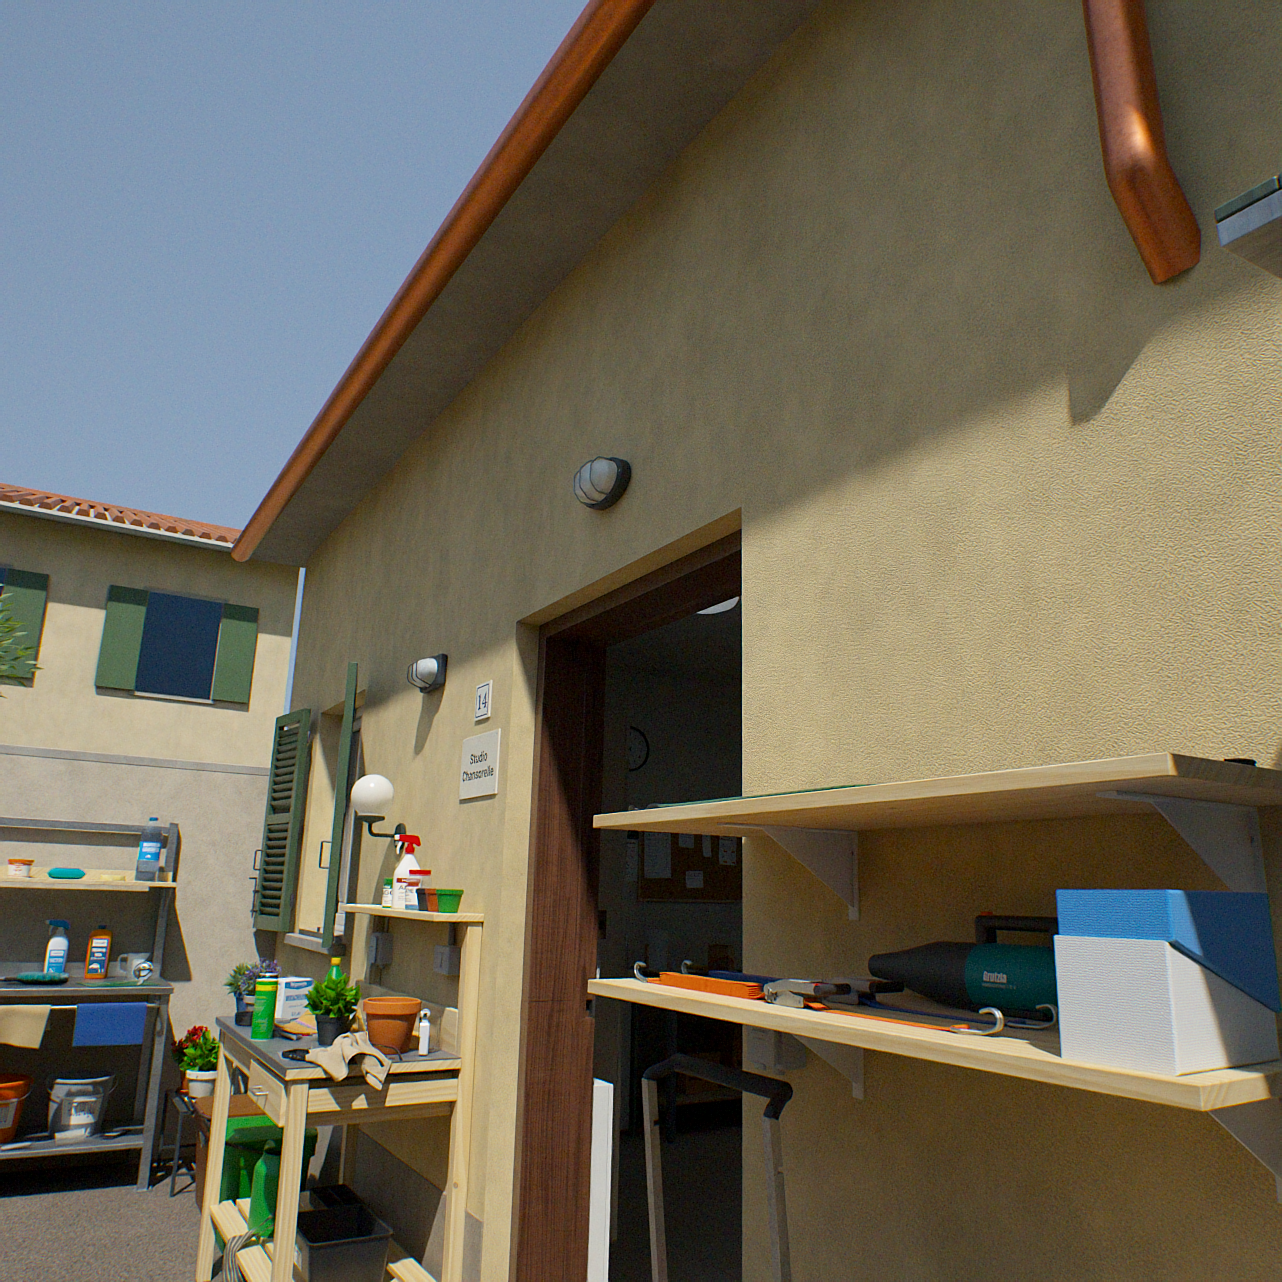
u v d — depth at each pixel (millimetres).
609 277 2856
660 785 6654
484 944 2902
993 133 1637
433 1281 2740
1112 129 1310
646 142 2560
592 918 2939
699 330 2371
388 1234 2684
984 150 1649
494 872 2917
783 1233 1328
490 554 3335
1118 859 1260
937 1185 1419
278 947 5114
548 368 3146
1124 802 1103
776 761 1881
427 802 3499
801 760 1820
